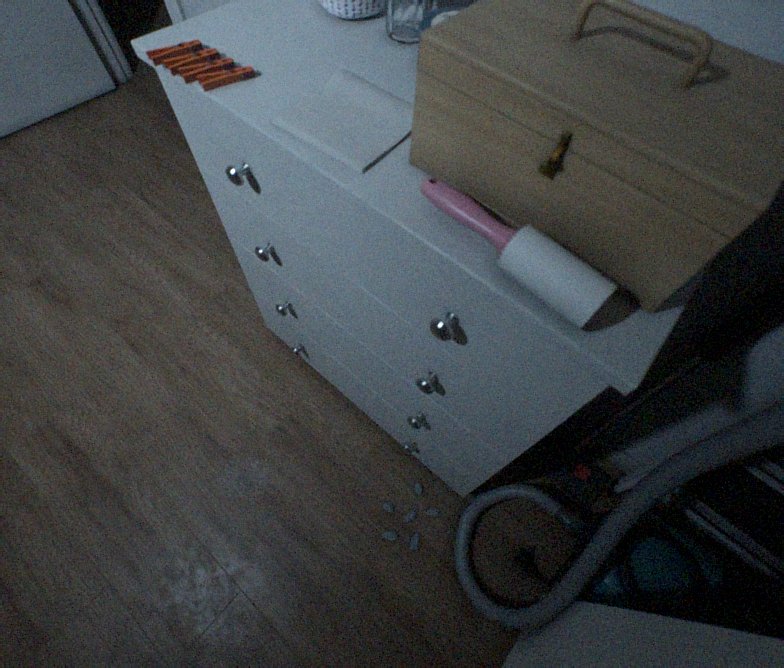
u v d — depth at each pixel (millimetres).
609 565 935
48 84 1767
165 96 1972
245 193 721
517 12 414
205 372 1308
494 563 1101
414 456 1225
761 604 905
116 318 1380
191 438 1206
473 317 506
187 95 620
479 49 374
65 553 1049
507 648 1013
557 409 516
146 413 1233
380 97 556
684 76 359
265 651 979
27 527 1072
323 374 1232
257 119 532
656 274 386
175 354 1331
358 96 558
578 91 351
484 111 393
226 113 552
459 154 448
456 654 1000
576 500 1185
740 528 952
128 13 2302
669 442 1034
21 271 1445
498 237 415
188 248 1540
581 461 1215
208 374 1306
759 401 788
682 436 989
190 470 1163
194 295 1443
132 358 1314
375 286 626
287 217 671
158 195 1660
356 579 1062
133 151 1774
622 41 398
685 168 313
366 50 629
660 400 959
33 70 1708
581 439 1082
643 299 414
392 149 519
